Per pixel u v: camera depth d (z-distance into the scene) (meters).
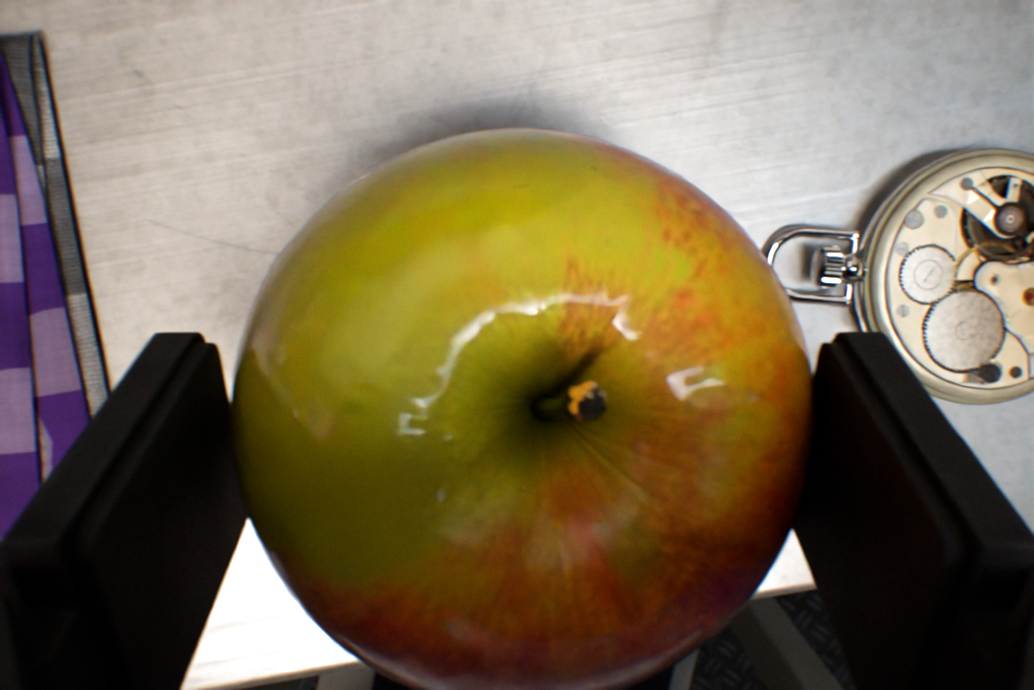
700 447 0.093
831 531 0.106
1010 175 0.152
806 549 0.115
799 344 0.103
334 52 0.153
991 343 0.153
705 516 0.094
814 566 0.112
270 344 0.097
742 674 1.106
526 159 0.098
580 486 0.098
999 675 0.074
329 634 0.104
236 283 0.158
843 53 0.155
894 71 0.156
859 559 0.097
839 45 0.155
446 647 0.093
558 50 0.154
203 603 0.105
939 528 0.078
